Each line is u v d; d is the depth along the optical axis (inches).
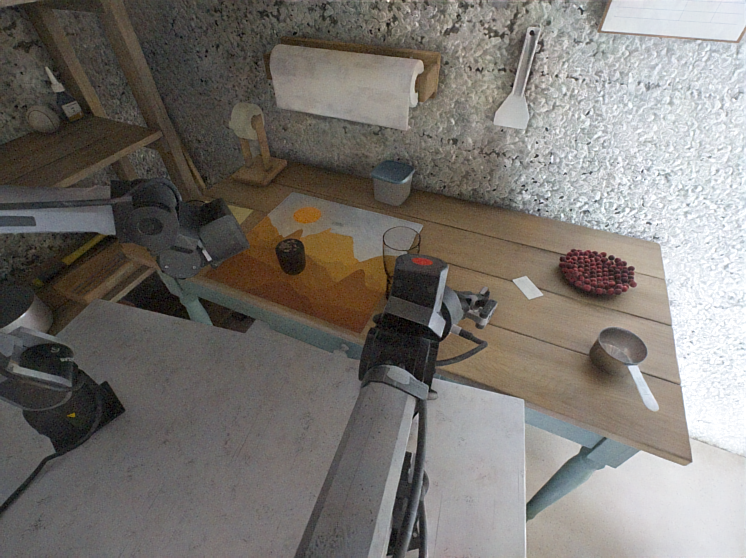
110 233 16.63
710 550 44.15
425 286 14.56
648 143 31.78
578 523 46.25
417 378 13.17
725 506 47.32
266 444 22.38
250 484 20.84
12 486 20.94
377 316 16.32
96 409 22.75
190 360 26.62
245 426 23.17
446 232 38.46
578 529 45.81
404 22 33.59
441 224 39.57
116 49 38.06
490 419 23.27
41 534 19.30
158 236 17.21
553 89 32.10
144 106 41.93
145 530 19.36
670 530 45.61
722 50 26.43
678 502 47.71
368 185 45.13
